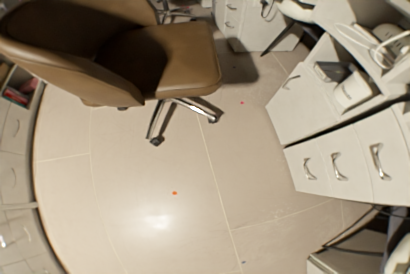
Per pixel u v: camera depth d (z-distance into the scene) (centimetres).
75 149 75.5
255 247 57.4
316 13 24.4
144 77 35.9
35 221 54.1
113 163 72.9
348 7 19.4
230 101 83.5
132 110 82.8
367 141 25.9
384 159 21.2
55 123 81.7
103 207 64.8
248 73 90.3
